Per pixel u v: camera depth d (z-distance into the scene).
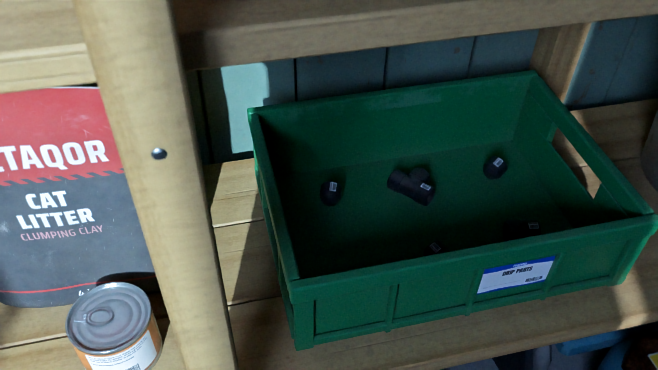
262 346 0.597
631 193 0.599
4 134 0.470
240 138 0.829
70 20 0.296
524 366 0.917
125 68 0.253
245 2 0.311
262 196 0.686
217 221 0.713
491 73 0.854
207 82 0.755
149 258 0.593
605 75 0.911
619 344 0.938
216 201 0.736
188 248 0.338
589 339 0.928
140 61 0.252
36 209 0.523
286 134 0.716
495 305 0.612
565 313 0.629
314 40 0.308
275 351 0.593
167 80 0.261
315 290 0.519
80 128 0.474
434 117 0.753
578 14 0.336
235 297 0.637
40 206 0.521
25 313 0.620
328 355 0.591
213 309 0.383
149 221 0.317
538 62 0.831
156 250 0.333
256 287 0.647
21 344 0.598
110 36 0.241
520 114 0.782
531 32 0.820
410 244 0.684
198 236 0.333
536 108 0.742
